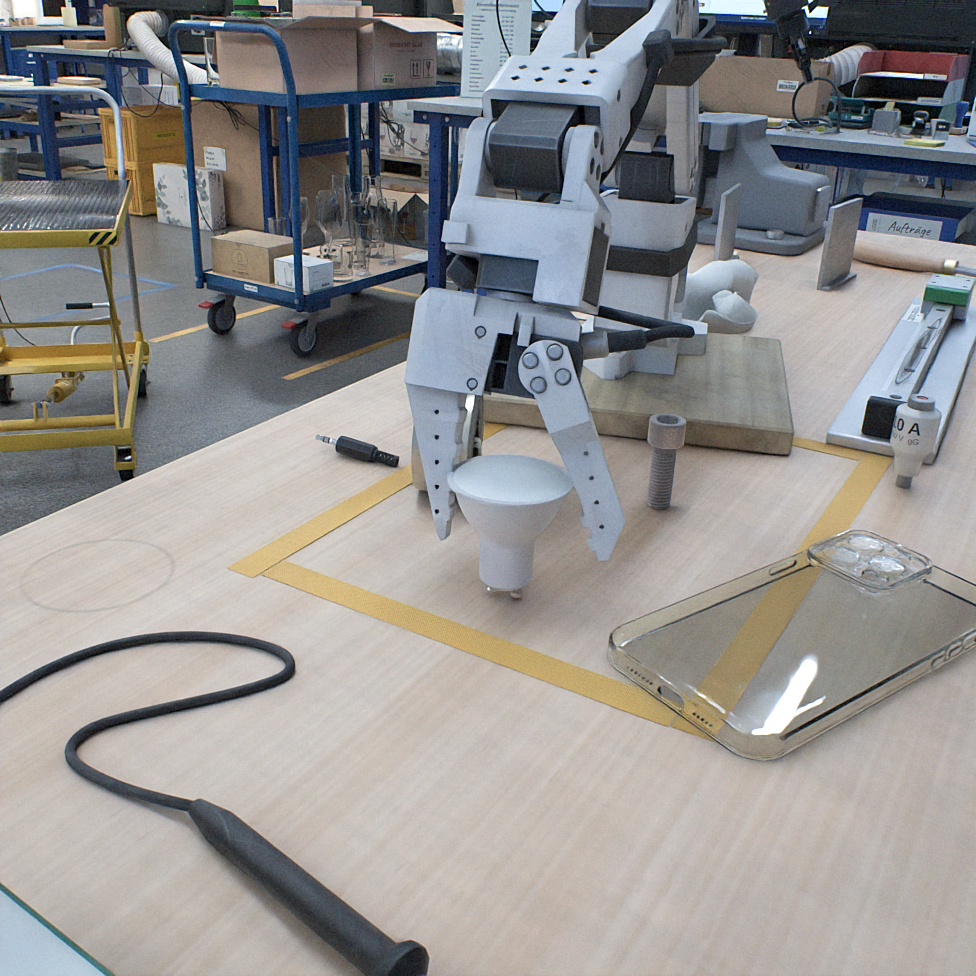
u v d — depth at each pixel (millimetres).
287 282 3495
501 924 279
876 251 1045
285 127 4910
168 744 341
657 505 514
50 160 5845
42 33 8511
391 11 4546
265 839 292
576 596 437
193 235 3558
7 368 2687
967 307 837
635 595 439
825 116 3158
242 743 343
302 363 3470
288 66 3075
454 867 297
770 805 325
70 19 8766
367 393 655
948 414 636
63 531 473
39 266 4577
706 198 1164
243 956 266
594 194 395
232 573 444
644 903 287
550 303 401
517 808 320
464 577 448
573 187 394
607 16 485
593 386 632
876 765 344
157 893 284
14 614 409
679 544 483
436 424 414
